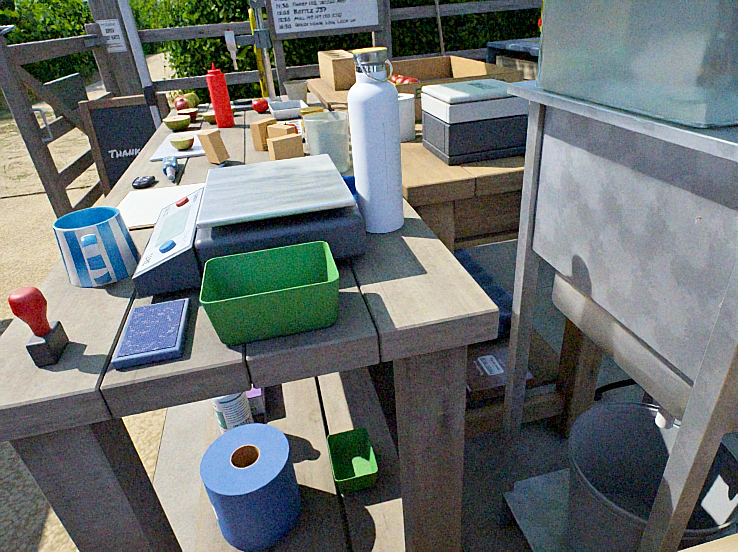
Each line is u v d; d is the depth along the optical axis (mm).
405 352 554
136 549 630
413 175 1000
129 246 691
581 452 1065
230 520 1004
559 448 1449
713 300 497
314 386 1496
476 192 985
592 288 695
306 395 1464
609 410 1049
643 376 666
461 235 1155
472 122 1006
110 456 566
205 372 503
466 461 1431
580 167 673
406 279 629
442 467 695
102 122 2686
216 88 1495
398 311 565
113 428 588
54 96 2554
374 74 657
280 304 507
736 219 456
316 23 3722
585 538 966
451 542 790
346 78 2060
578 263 718
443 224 1022
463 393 633
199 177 1094
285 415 1397
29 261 2895
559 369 1422
